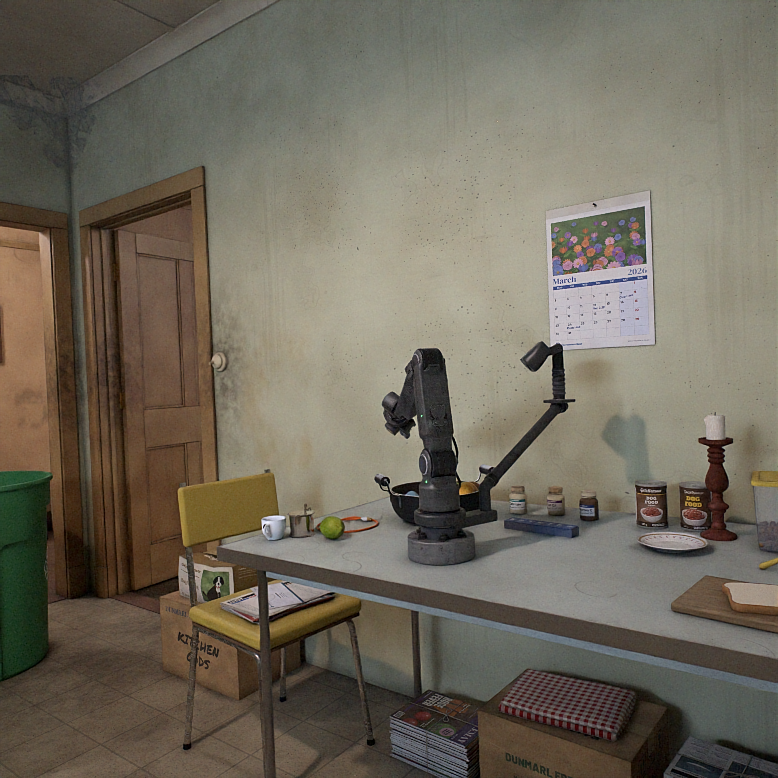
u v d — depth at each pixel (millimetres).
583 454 1880
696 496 1528
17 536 2574
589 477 1872
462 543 1353
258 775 1870
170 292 3848
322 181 2457
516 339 1995
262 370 2700
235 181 2759
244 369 2768
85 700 2364
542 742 1577
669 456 1737
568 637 1037
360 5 2316
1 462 5022
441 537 1358
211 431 2891
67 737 2117
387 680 2355
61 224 3530
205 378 2903
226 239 2808
